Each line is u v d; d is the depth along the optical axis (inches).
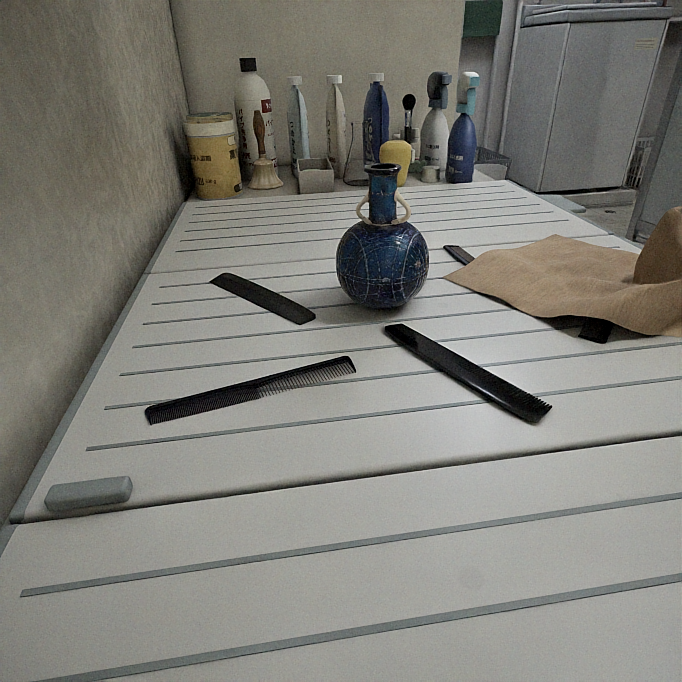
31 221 15.18
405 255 18.16
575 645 8.72
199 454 13.28
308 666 8.57
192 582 10.03
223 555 10.55
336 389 15.64
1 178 13.76
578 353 16.93
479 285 21.83
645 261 19.75
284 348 17.94
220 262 25.75
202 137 36.55
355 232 18.79
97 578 10.18
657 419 13.87
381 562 10.27
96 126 21.71
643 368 16.06
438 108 43.93
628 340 17.60
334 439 13.61
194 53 44.97
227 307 21.06
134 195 26.39
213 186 38.50
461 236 28.02
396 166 17.83
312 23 45.06
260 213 33.58
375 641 8.90
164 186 33.68
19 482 13.12
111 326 21.02
